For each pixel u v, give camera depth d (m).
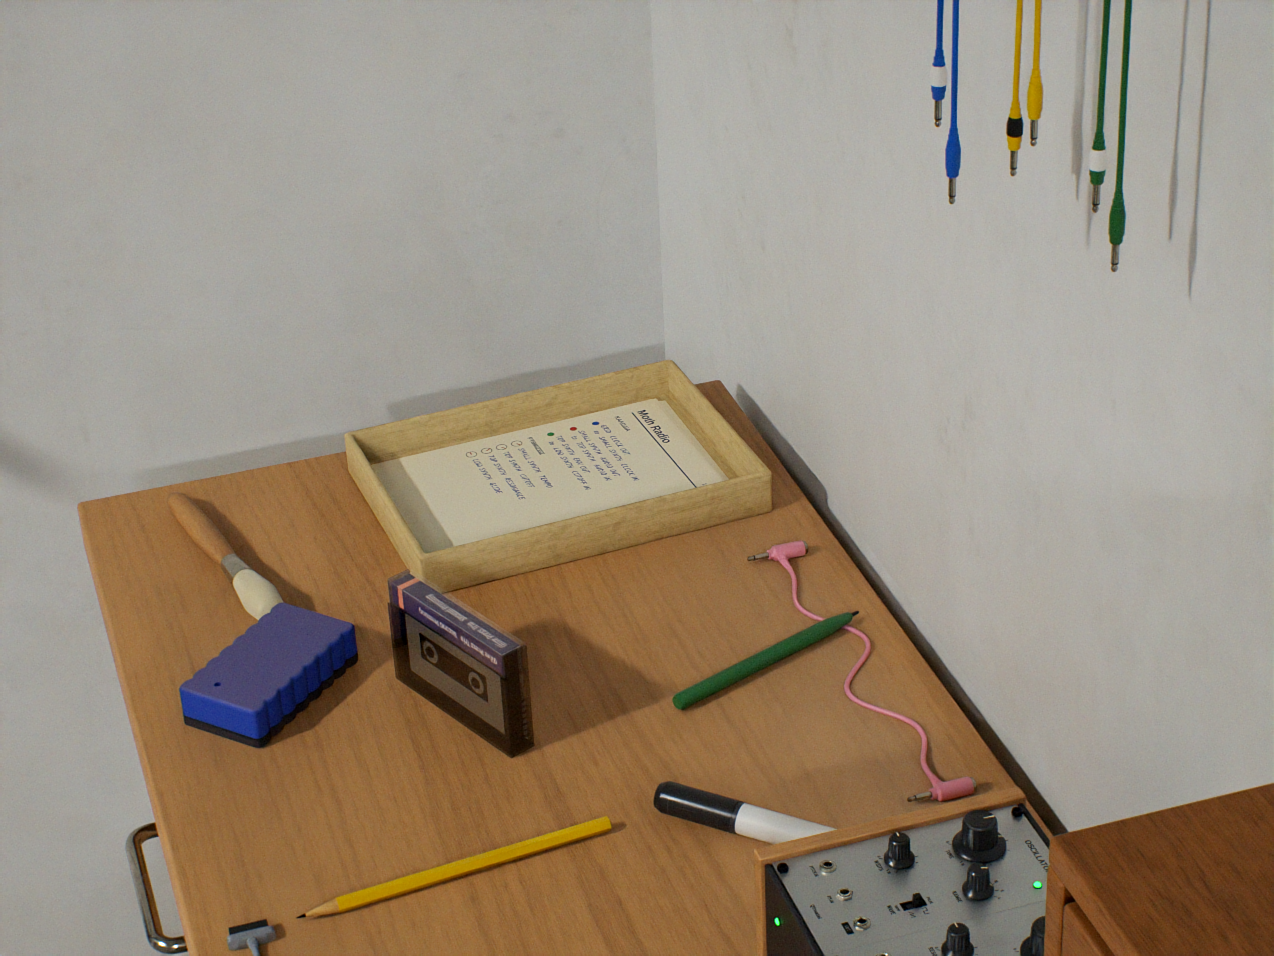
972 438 1.446
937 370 1.477
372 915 1.368
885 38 1.456
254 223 1.879
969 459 1.456
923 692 1.516
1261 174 1.078
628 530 1.655
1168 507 1.224
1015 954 1.209
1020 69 1.289
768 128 1.684
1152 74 1.155
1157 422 1.217
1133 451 1.249
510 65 1.879
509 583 1.632
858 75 1.508
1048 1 1.243
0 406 1.888
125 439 1.931
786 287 1.712
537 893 1.377
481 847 1.412
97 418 1.915
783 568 1.633
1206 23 1.099
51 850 2.087
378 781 1.466
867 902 1.245
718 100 1.776
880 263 1.533
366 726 1.510
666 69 1.882
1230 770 1.214
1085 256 1.258
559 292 1.982
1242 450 1.141
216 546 1.654
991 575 1.458
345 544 1.679
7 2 1.748
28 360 1.877
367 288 1.931
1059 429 1.328
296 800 1.454
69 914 2.122
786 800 1.435
